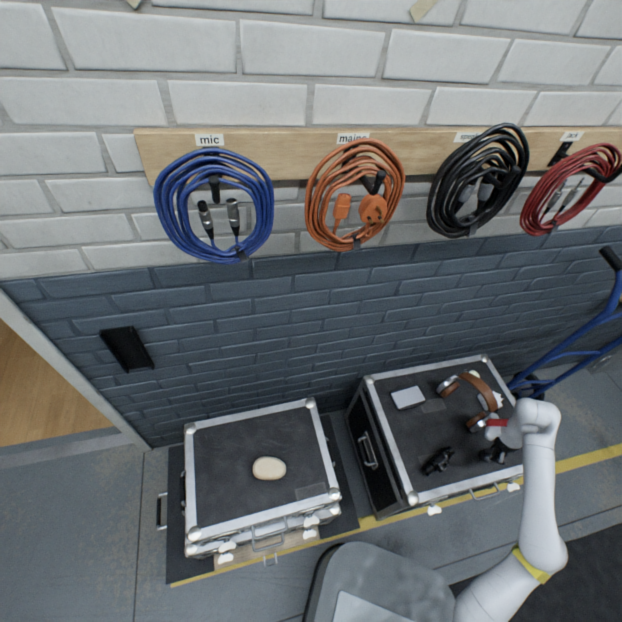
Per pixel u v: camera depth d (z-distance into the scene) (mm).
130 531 1398
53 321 805
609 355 2009
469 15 508
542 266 1140
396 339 1312
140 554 1355
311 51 497
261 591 1322
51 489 1462
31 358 1828
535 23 539
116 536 1383
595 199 926
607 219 1013
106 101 486
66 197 578
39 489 1458
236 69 493
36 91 459
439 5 489
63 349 890
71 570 1304
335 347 1242
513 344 1669
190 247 606
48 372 1788
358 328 1176
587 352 1433
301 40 483
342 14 470
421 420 1250
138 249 697
